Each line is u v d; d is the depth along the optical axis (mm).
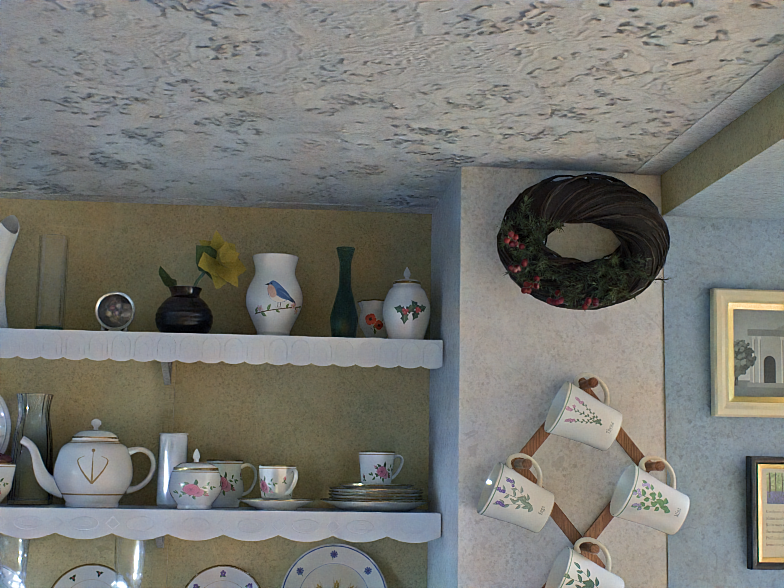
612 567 1972
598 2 1320
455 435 2011
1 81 1631
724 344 2015
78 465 2102
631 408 2012
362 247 2399
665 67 1529
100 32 1439
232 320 2354
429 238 2415
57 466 2126
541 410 1997
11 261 2330
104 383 2314
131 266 2350
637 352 2026
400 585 2314
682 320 2037
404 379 2371
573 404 1893
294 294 2219
